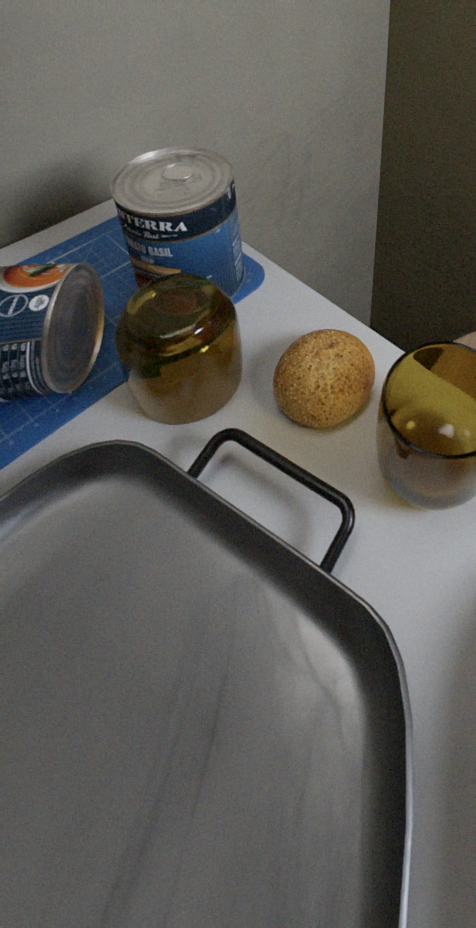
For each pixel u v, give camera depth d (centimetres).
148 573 29.3
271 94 69.8
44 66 45.5
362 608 27.3
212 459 34.4
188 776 25.7
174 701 26.7
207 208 39.3
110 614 28.5
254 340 42.7
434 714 26.9
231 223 42.6
